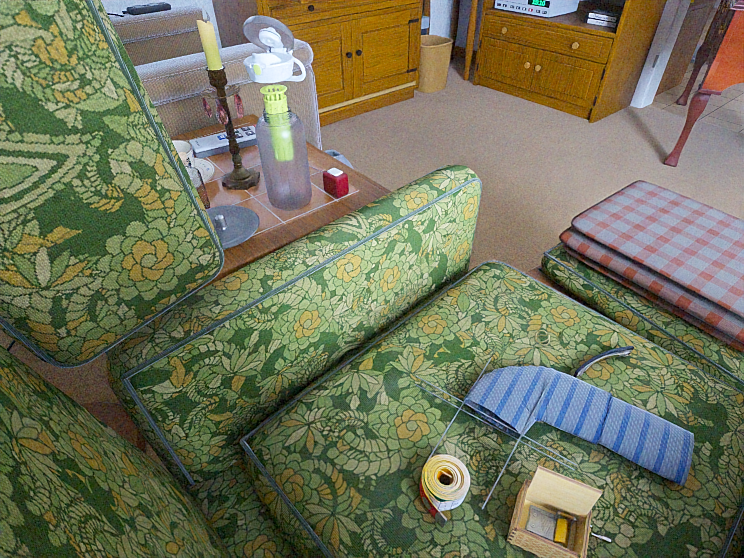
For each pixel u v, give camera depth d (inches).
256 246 26.05
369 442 20.10
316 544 17.63
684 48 98.25
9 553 6.73
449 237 28.01
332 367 25.72
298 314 21.31
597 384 22.15
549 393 20.61
